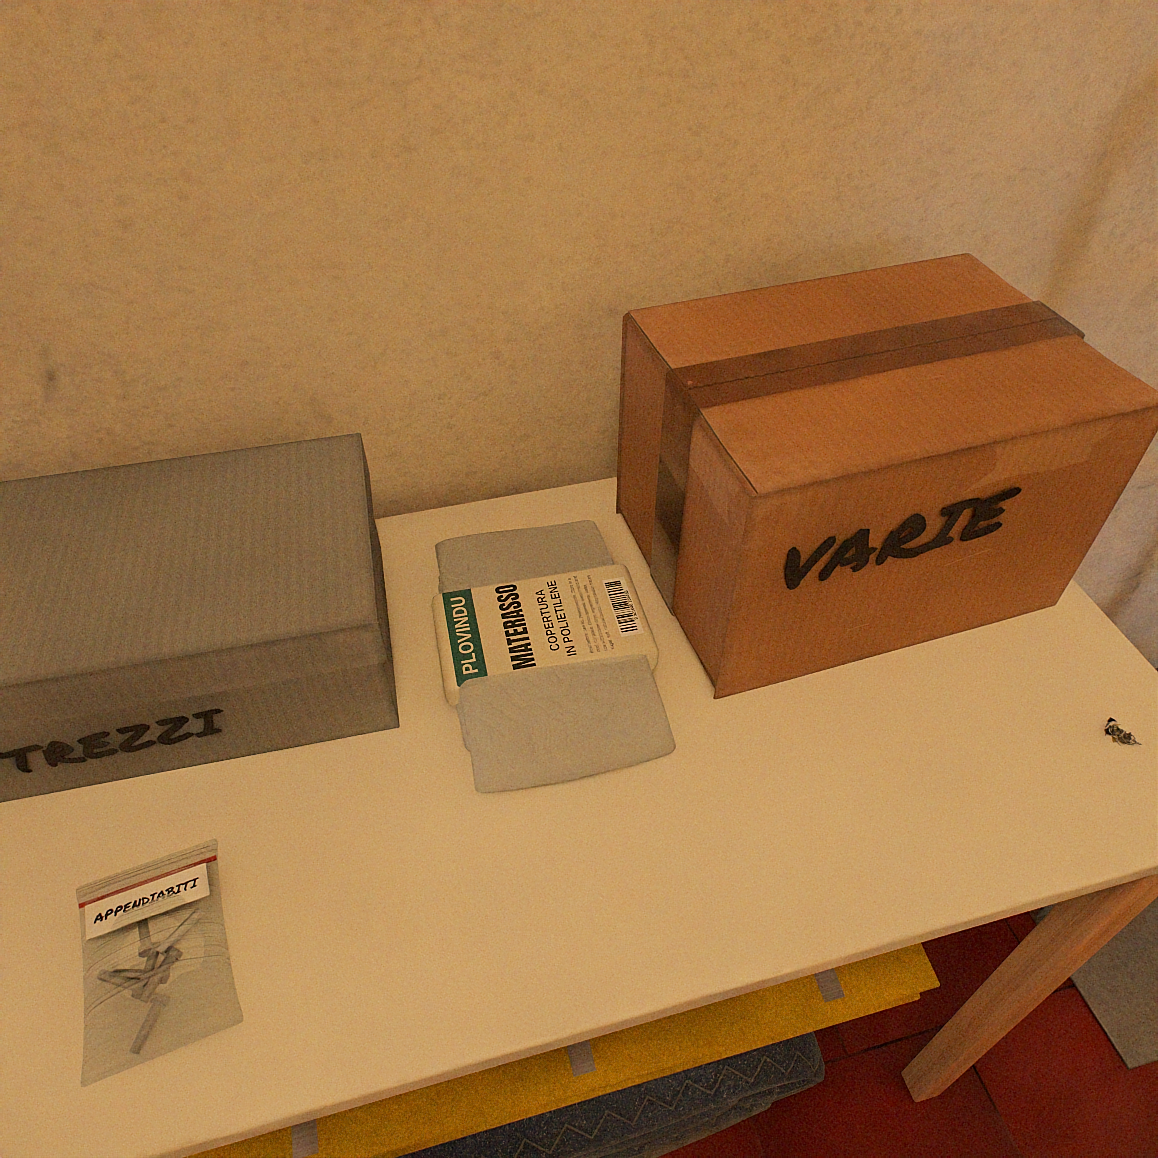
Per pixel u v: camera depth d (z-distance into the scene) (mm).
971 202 741
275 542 591
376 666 577
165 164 564
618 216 668
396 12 538
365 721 615
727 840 569
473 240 652
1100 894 696
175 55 525
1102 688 653
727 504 547
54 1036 489
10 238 571
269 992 505
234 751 606
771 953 519
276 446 665
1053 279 823
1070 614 704
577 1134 934
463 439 776
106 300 614
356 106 569
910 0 613
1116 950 1221
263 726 594
